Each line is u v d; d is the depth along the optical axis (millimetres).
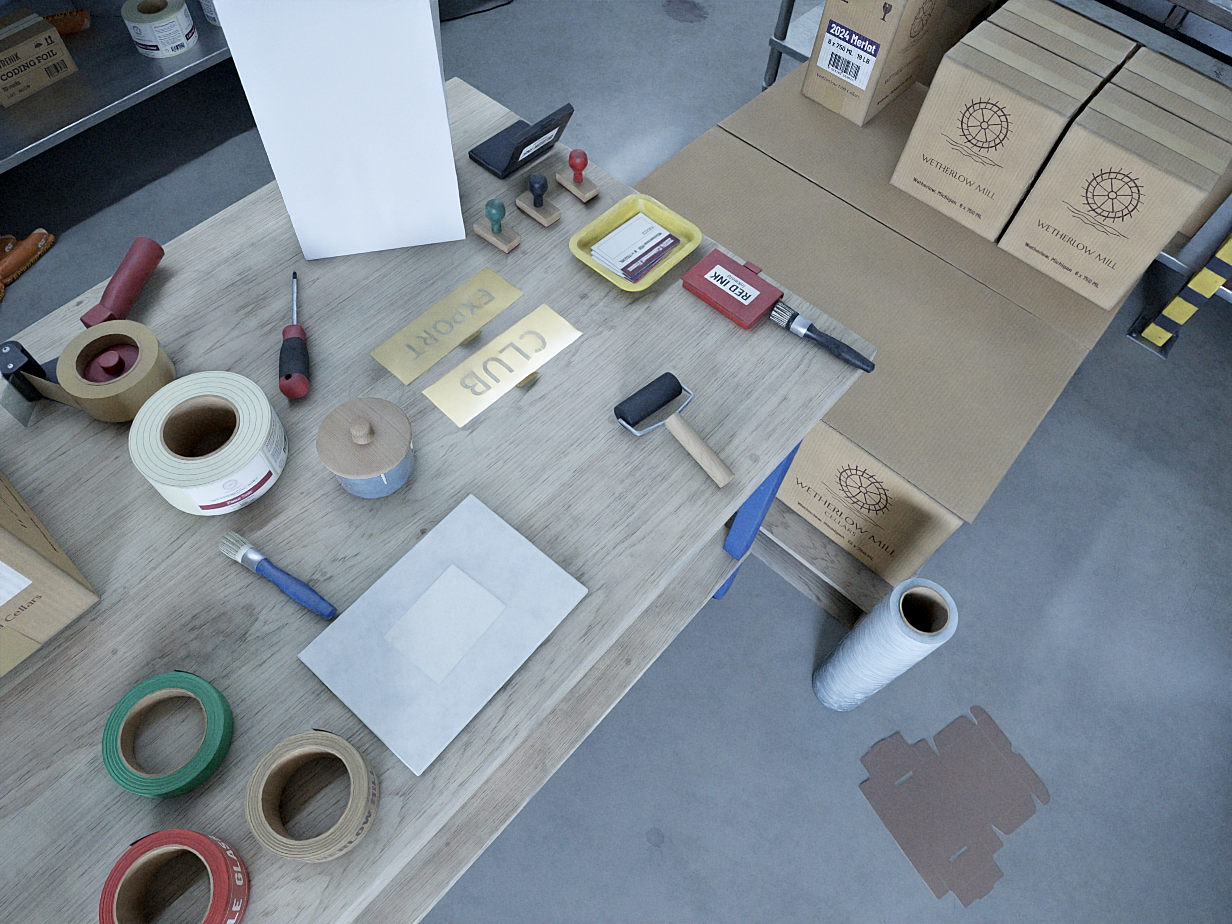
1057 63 1515
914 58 1869
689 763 1550
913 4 1651
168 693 726
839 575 1639
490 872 1433
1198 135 1425
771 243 1660
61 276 2102
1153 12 1863
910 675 1663
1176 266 2088
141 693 715
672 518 863
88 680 740
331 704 743
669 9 2907
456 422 911
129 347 898
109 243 2172
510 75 2647
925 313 1585
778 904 1429
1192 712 1648
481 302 1005
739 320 1000
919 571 1788
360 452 811
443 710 739
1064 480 1934
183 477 786
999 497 1899
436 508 854
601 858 1455
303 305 989
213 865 626
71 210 2231
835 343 978
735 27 2869
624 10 2887
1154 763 1590
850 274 1627
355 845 683
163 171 2330
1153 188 1400
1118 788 1561
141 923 635
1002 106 1495
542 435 909
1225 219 2179
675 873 1448
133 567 801
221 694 735
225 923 616
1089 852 1497
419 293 1008
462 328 981
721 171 1769
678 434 888
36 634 739
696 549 863
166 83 2103
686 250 1041
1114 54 1546
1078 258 1585
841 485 1529
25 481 844
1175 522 1889
